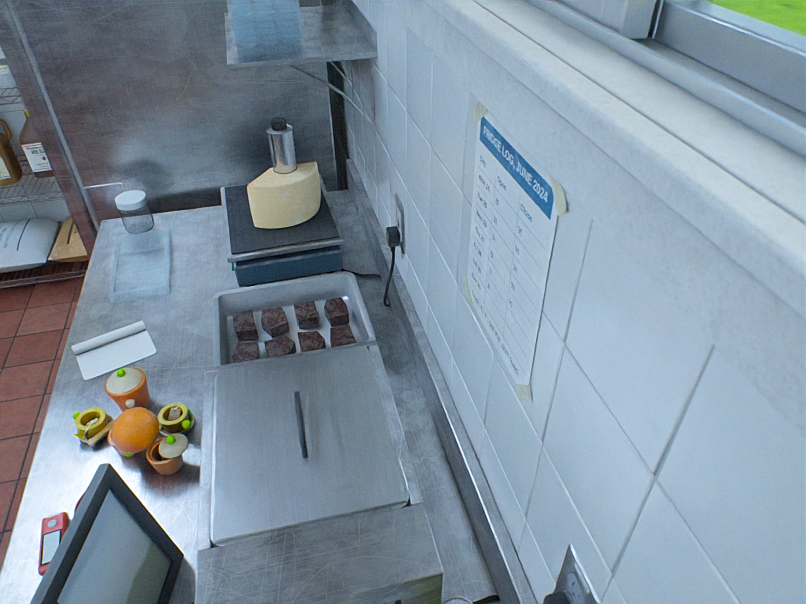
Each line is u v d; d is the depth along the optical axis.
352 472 0.861
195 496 1.005
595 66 0.475
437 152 0.890
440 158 0.879
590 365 0.524
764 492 0.342
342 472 0.861
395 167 1.215
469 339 0.882
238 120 1.698
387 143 1.248
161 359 1.265
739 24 0.439
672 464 0.427
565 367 0.575
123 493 0.795
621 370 0.475
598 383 0.515
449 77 0.778
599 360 0.507
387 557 0.768
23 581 0.894
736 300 0.326
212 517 0.815
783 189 0.314
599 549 0.566
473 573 0.898
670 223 0.370
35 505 0.995
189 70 1.586
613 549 0.538
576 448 0.580
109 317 1.375
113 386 1.101
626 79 0.451
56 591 0.658
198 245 1.608
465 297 0.868
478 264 0.779
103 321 1.364
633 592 0.514
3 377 2.472
